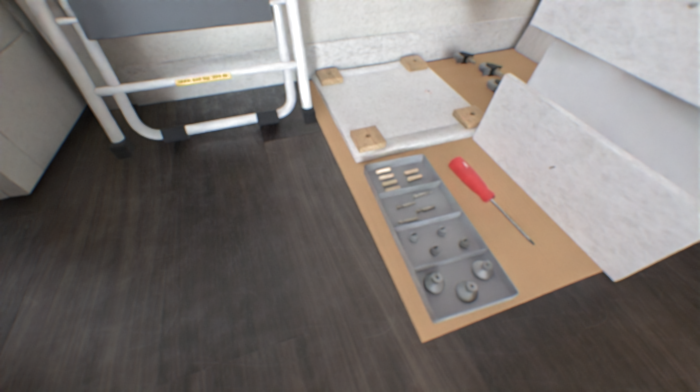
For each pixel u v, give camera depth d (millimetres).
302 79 582
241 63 718
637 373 350
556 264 438
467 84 790
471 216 495
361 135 587
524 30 927
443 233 454
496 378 345
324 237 471
